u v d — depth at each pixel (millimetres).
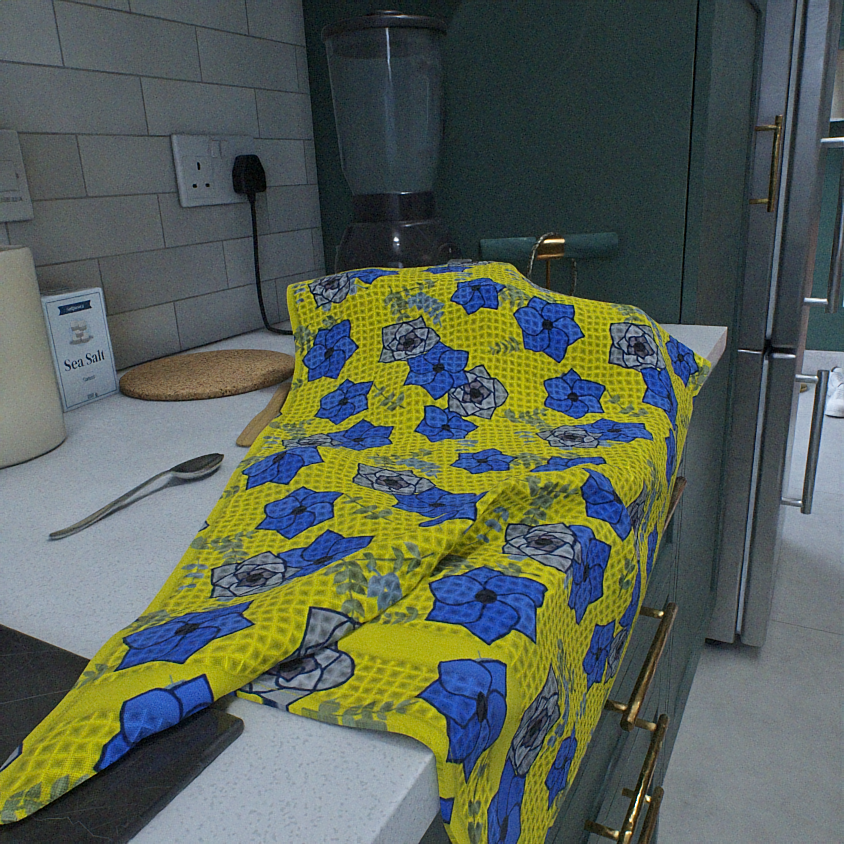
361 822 240
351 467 503
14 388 565
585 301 662
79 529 458
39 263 765
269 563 402
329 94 1106
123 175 843
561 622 389
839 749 1449
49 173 763
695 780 1395
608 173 950
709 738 1496
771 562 1629
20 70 724
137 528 459
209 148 941
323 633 321
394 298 669
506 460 529
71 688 303
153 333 906
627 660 802
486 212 1045
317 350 685
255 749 274
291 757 269
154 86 866
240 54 981
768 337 1508
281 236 1096
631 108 914
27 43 727
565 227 998
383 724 274
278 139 1066
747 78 1230
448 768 273
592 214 976
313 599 328
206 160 938
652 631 930
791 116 1370
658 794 856
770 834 1273
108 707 271
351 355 664
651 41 881
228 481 509
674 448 602
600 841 784
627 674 811
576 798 660
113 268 845
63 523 471
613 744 827
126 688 280
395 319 663
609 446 544
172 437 624
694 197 912
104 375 751
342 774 260
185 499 498
